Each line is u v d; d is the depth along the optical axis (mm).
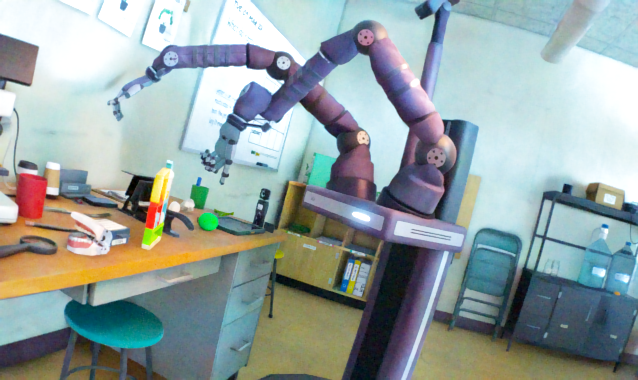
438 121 1091
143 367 1741
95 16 1405
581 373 2867
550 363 3062
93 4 1358
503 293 3578
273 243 1720
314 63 1147
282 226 3951
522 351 3311
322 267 3772
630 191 3398
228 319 1540
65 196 1246
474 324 3764
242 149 2929
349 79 4204
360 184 1358
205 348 1508
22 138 1242
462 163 1318
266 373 2066
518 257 3631
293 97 1203
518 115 3755
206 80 2273
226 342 1574
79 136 1518
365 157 1416
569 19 2523
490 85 3837
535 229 3605
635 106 3404
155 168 2071
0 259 600
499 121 3804
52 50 1263
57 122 1387
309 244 3812
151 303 1578
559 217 3604
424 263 1317
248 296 1685
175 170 2249
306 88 1186
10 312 1302
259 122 3073
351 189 1350
